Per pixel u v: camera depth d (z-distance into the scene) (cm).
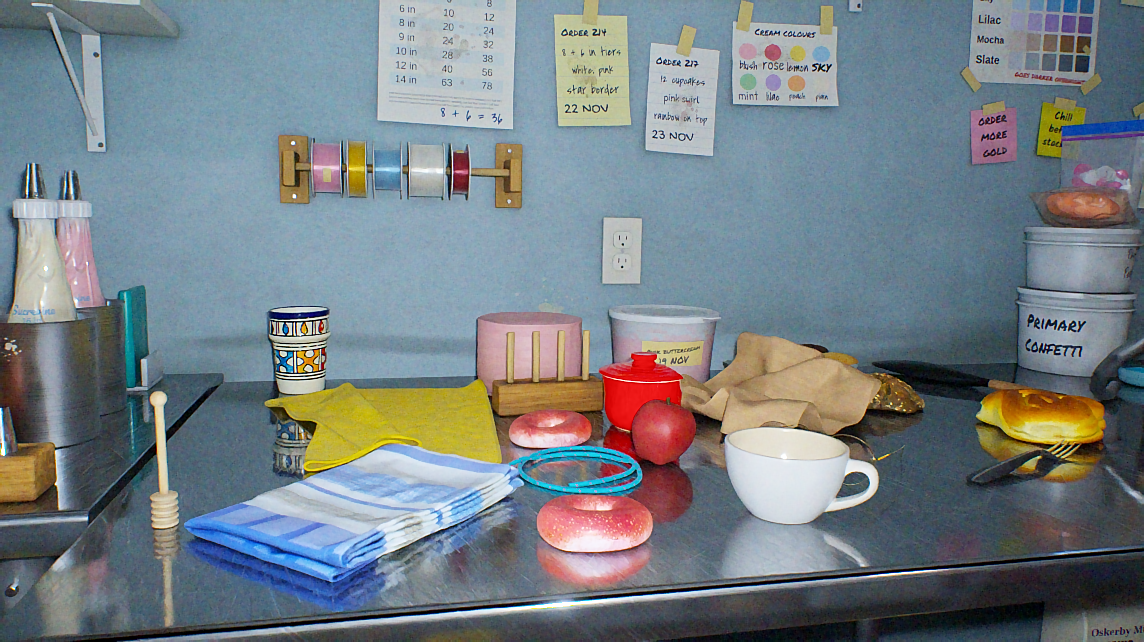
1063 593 63.8
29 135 118.9
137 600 53.0
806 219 147.8
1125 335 137.6
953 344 158.0
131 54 120.4
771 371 110.9
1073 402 95.2
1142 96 160.3
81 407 87.2
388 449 80.0
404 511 65.5
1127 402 118.3
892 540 65.5
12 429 71.3
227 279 127.4
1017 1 151.4
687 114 140.0
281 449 86.9
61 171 120.4
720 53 140.2
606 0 134.8
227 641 49.9
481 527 66.5
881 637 163.1
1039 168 157.2
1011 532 67.7
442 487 70.0
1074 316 136.3
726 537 65.4
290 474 78.8
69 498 71.2
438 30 129.1
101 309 98.0
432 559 60.2
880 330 154.1
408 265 133.2
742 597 57.5
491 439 91.4
